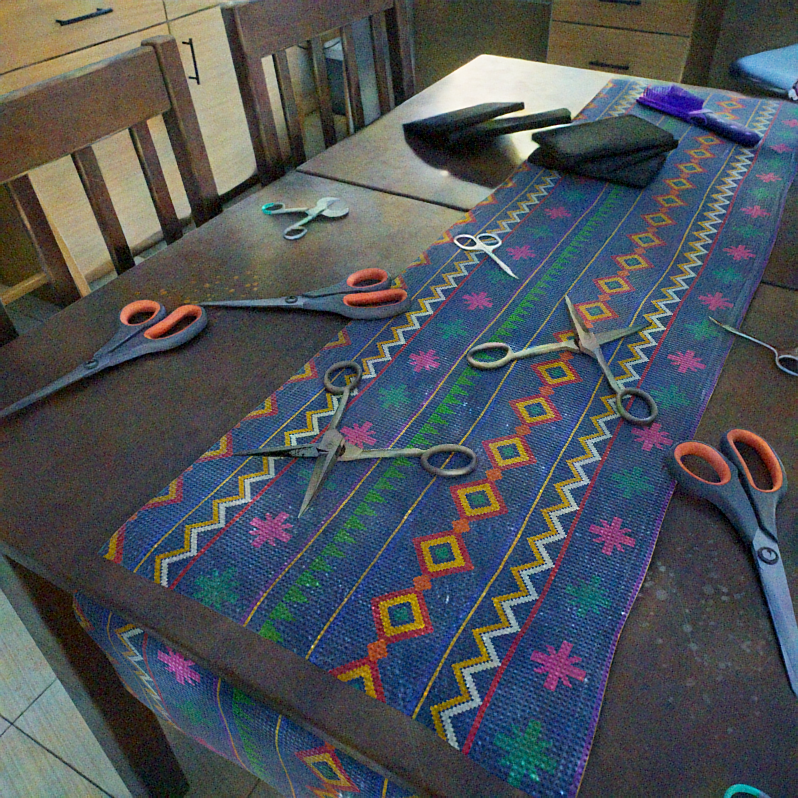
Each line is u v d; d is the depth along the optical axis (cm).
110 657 52.0
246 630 43.9
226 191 256.7
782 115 108.6
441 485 52.5
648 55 222.3
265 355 65.0
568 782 36.8
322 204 86.5
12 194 71.9
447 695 40.4
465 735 38.8
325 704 40.3
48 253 76.4
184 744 112.9
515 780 37.1
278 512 50.7
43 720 116.1
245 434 56.7
